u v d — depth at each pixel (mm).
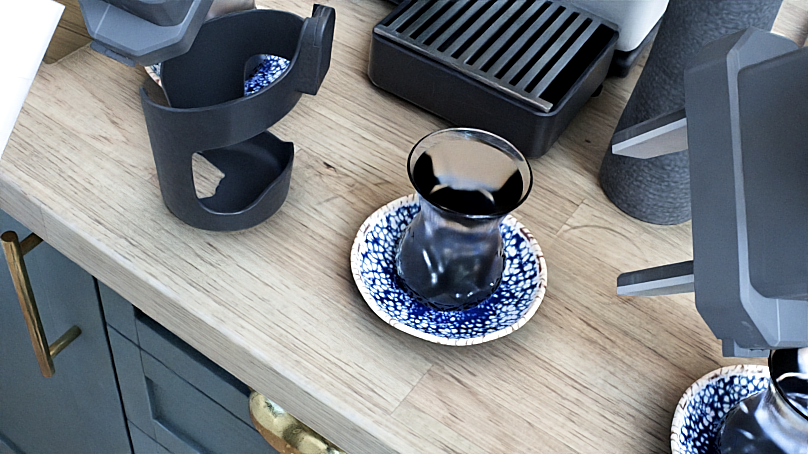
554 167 650
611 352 554
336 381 521
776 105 332
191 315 544
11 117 282
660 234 621
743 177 343
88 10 440
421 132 657
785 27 799
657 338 565
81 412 923
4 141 286
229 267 563
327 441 613
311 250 579
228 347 541
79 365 844
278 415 621
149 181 600
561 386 535
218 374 687
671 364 553
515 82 685
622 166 612
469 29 653
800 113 323
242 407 692
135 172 604
